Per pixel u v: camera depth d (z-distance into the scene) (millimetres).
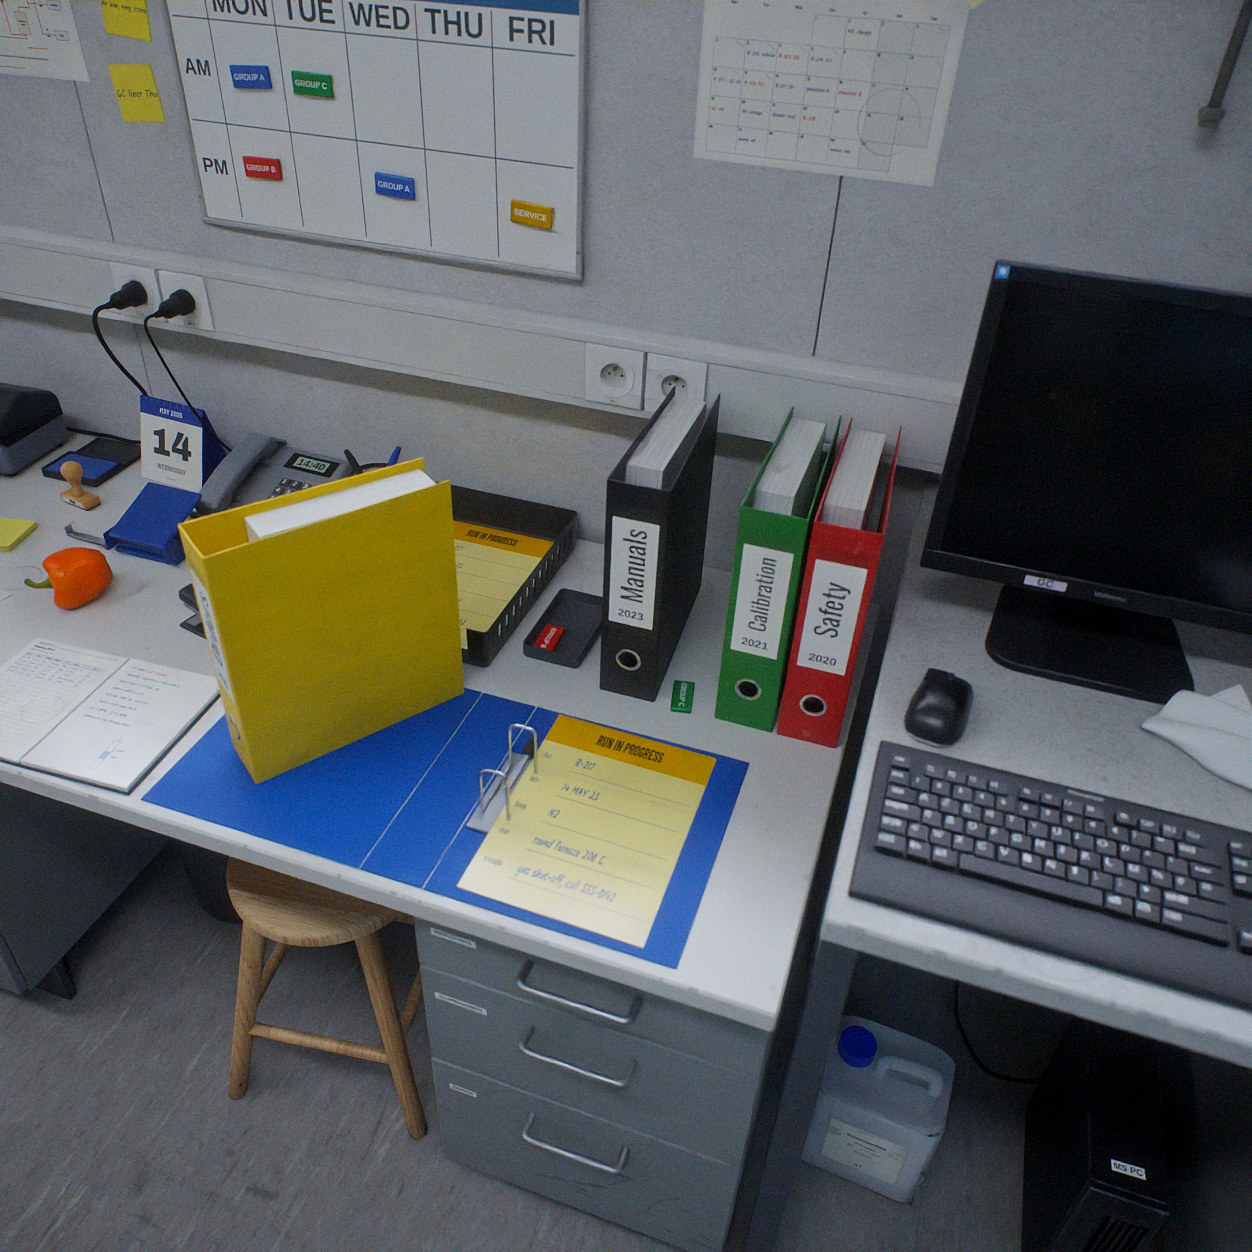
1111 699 1170
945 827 975
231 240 1603
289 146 1474
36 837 1647
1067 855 953
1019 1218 1585
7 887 1613
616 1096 1257
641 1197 1382
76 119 1573
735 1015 1035
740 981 1044
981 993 1898
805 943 1970
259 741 1200
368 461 1760
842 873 955
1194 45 1085
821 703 1373
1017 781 1026
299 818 1190
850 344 1379
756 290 1380
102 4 1454
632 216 1379
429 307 1497
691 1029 1126
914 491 1466
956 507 1181
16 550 1608
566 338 1453
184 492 1613
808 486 1341
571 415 1580
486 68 1325
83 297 1696
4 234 1679
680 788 1248
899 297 1325
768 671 1286
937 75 1174
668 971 1050
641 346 1422
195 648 1433
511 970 1177
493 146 1378
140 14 1444
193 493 1610
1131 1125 1366
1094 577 1169
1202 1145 1417
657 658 1336
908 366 1370
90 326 1794
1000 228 1242
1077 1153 1381
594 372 1464
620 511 1224
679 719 1355
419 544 1203
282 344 1618
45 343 1851
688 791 1245
